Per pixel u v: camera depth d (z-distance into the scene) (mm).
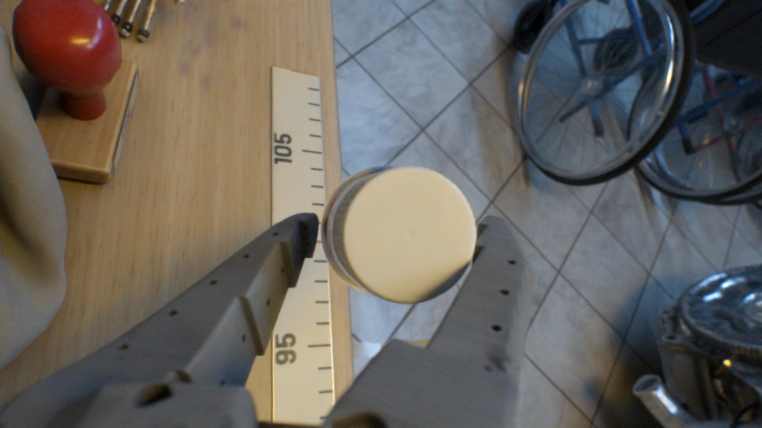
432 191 95
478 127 1558
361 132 1341
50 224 162
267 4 267
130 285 187
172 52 231
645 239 1735
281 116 244
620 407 1399
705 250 1877
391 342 61
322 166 244
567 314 1438
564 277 1489
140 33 222
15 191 154
